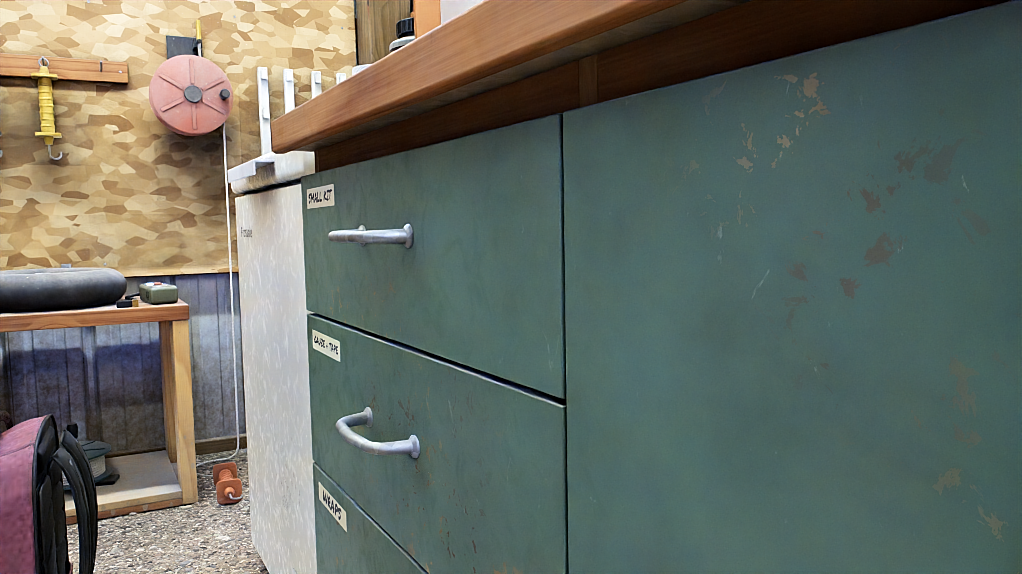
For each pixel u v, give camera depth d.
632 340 0.417
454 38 0.518
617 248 0.424
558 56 0.472
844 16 0.315
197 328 2.499
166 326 2.311
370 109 0.672
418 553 0.716
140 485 2.083
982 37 0.248
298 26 2.526
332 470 0.960
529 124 0.498
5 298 1.851
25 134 2.191
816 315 0.311
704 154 0.361
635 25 0.401
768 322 0.333
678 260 0.381
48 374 2.308
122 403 2.412
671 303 0.387
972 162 0.253
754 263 0.338
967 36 0.253
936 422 0.269
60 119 2.228
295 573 1.307
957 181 0.258
